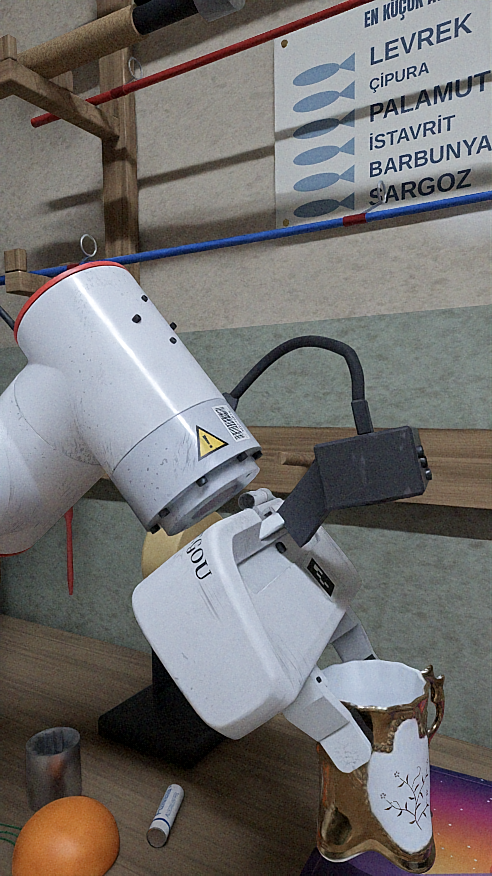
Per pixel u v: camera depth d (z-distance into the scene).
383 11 0.566
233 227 0.673
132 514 0.778
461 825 0.453
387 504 0.599
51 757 0.474
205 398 0.322
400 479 0.273
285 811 0.473
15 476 0.344
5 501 0.340
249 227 0.662
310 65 0.606
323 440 0.606
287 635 0.253
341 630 0.358
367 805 0.285
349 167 0.591
